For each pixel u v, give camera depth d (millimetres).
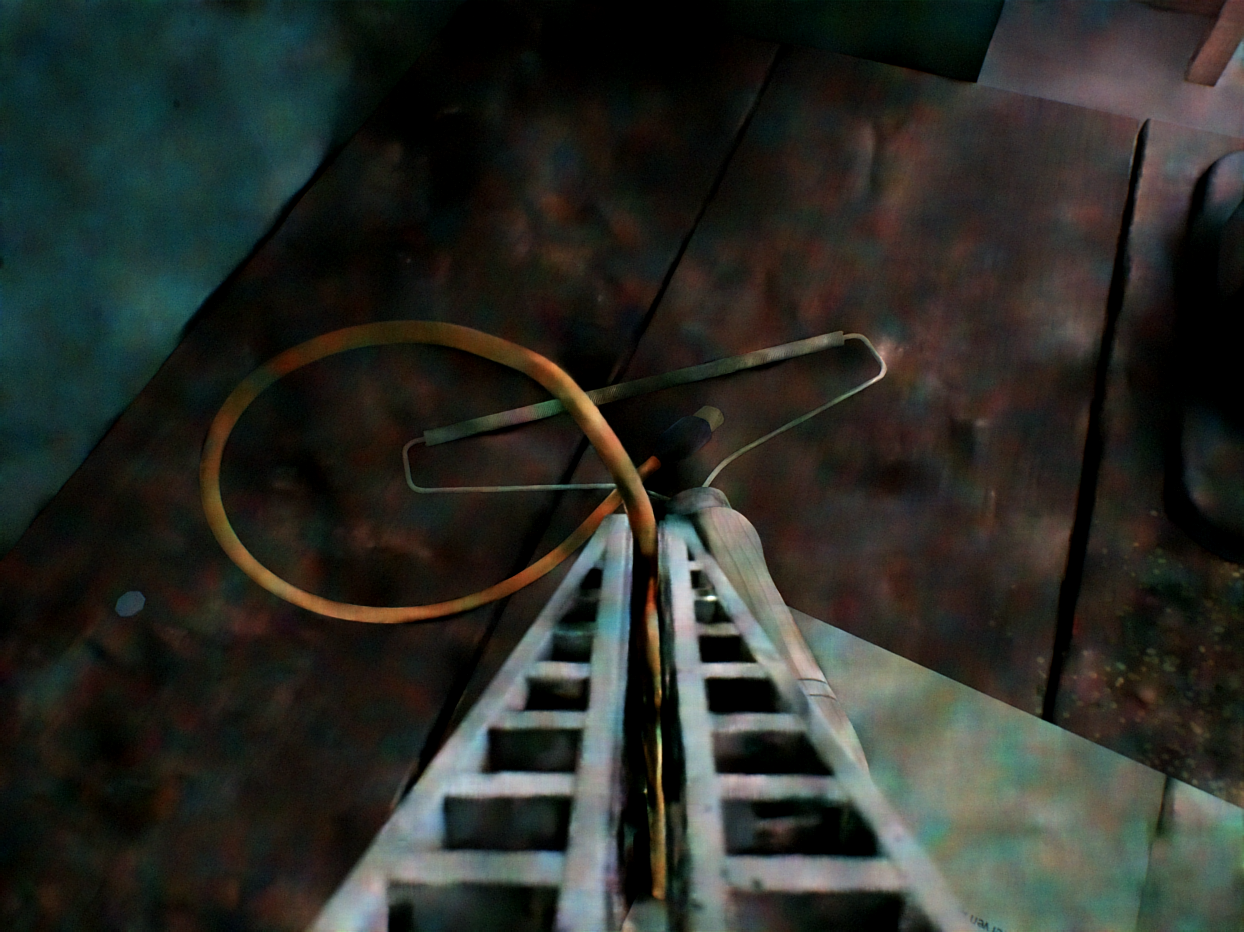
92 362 282
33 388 265
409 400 294
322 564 264
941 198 336
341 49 347
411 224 336
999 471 274
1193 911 209
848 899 69
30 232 248
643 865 193
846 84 372
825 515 268
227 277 328
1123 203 332
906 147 351
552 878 70
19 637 254
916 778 227
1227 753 229
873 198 337
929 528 264
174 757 235
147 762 235
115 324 286
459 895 70
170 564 265
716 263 322
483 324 310
